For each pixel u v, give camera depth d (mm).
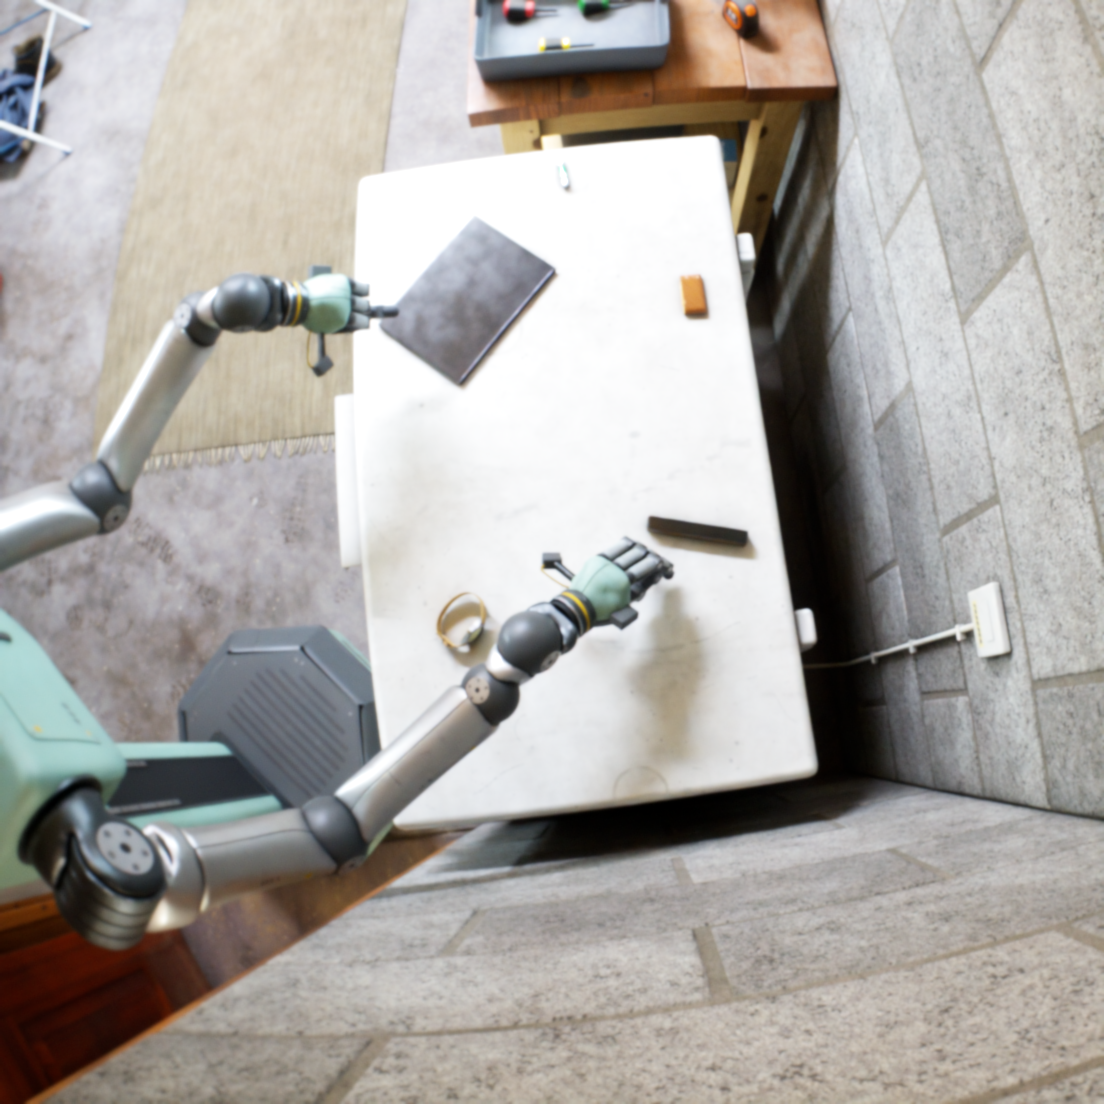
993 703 1210
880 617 1698
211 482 2013
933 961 564
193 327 986
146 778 1224
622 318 1372
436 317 1315
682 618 1307
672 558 1320
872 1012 482
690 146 1446
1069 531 949
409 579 1251
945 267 1178
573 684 1265
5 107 1918
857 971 567
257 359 2081
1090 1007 421
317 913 1879
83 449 1956
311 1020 523
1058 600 993
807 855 1063
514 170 1389
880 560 1655
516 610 1270
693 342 1383
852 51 1393
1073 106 794
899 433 1459
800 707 1312
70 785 686
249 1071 412
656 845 1328
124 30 2171
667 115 1580
